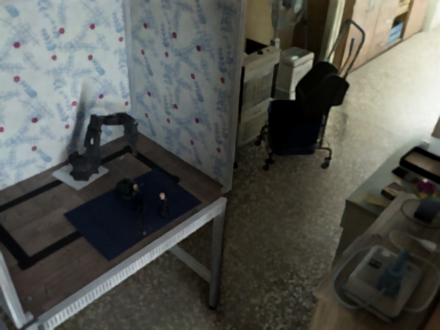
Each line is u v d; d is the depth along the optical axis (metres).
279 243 2.549
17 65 1.492
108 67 1.775
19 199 1.618
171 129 1.841
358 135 3.571
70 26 1.573
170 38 1.603
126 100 1.924
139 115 1.974
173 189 1.706
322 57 3.754
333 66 2.968
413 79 4.526
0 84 1.478
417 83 4.451
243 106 3.096
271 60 3.046
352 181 3.067
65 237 1.477
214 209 1.638
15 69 1.493
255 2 3.263
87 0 1.577
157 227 1.534
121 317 2.103
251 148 3.337
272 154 3.018
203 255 2.446
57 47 1.572
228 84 1.488
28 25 1.460
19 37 1.455
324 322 1.191
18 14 1.420
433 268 1.235
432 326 0.863
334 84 2.806
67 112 1.725
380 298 1.053
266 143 3.104
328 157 3.109
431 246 1.285
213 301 2.114
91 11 1.608
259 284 2.303
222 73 1.487
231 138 1.565
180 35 1.557
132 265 1.414
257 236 2.586
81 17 1.589
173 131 1.836
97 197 1.646
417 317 1.101
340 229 2.670
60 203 1.612
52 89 1.631
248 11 3.246
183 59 1.600
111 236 1.488
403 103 4.075
